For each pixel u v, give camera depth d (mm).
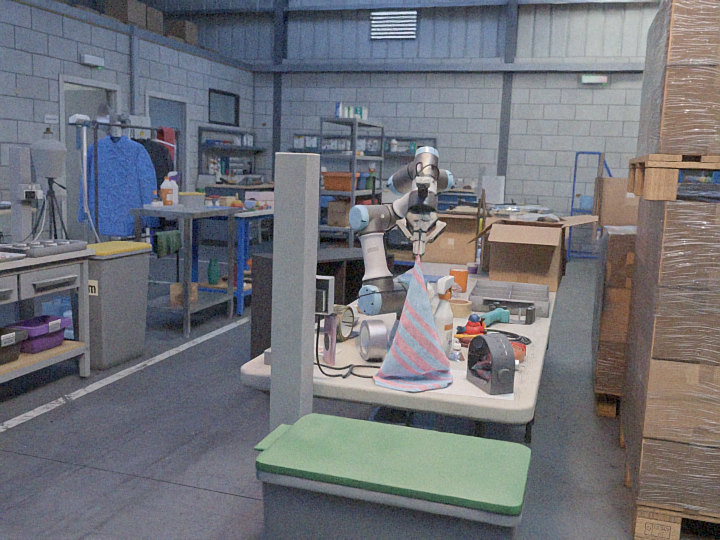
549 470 3043
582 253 10516
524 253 3205
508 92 10548
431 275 3464
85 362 4004
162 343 4864
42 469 2869
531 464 3098
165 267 8181
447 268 3791
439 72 10816
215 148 10697
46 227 7416
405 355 1738
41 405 3591
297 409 1652
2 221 6843
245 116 11561
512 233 3140
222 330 5293
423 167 1795
